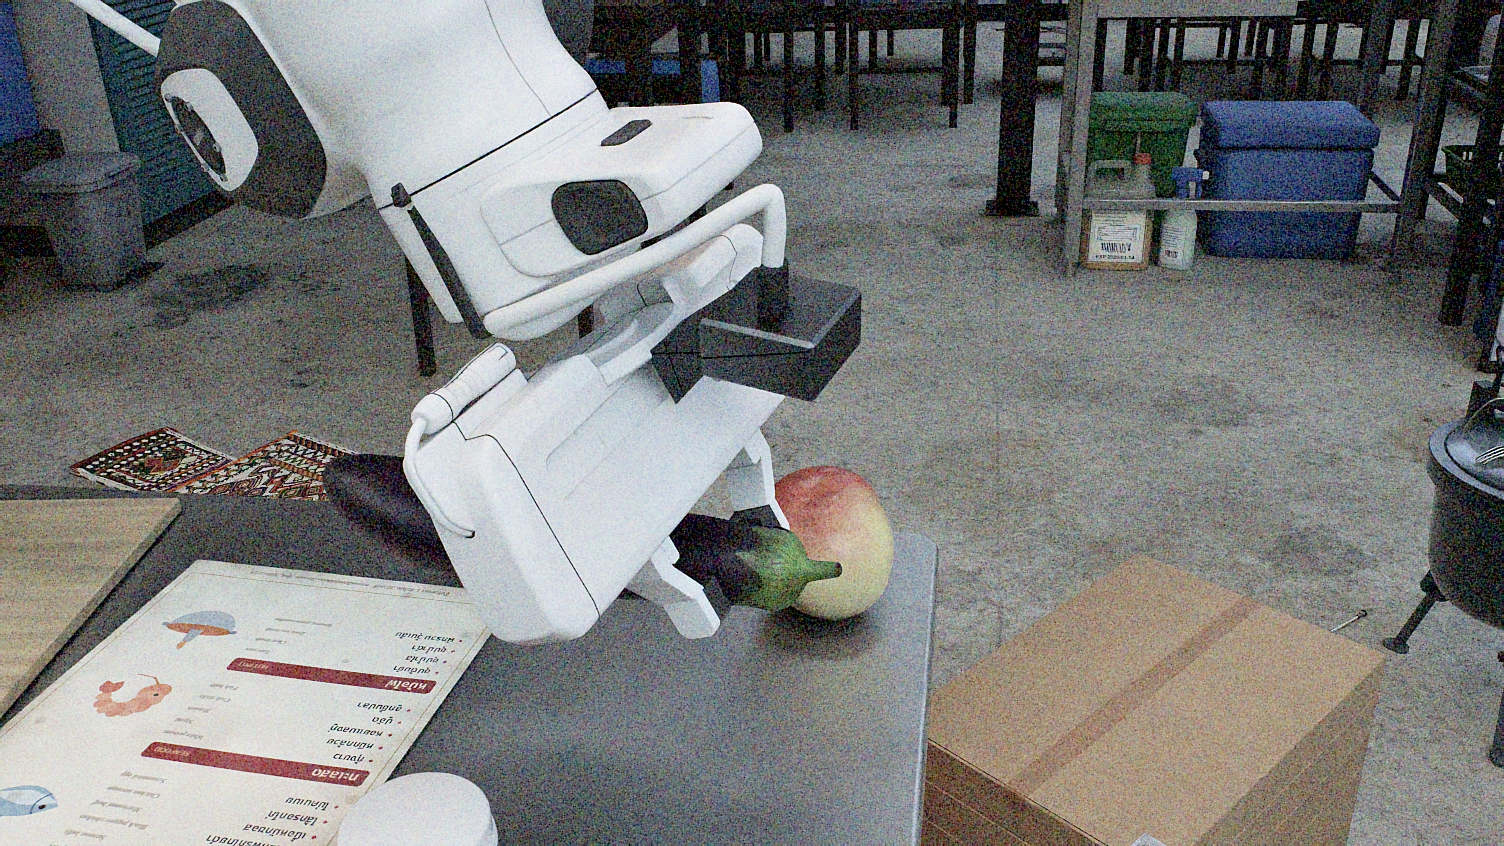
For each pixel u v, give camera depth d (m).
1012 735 1.286
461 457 0.410
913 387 2.805
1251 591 2.046
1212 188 3.458
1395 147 4.514
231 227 4.116
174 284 3.619
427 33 0.400
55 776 0.608
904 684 0.650
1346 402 2.661
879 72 5.166
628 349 0.451
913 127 5.051
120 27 0.533
